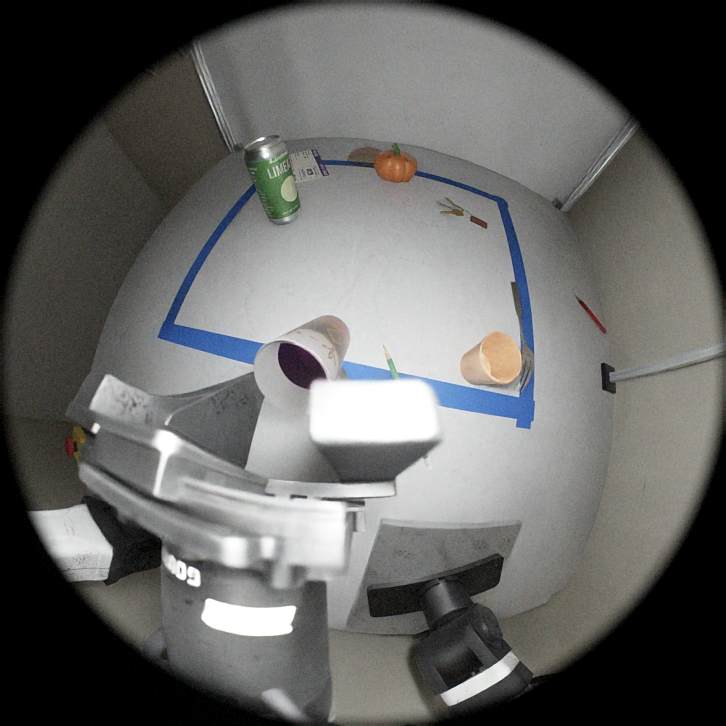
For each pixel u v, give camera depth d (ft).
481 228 1.064
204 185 1.227
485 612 0.300
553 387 0.832
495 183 1.259
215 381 0.812
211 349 0.845
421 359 0.852
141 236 2.239
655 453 0.433
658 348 0.546
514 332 0.895
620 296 0.926
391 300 0.911
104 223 1.304
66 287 0.996
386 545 0.626
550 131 0.628
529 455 0.754
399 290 0.925
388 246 0.988
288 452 0.756
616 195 0.651
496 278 0.968
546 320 0.922
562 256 1.076
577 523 0.629
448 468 0.750
